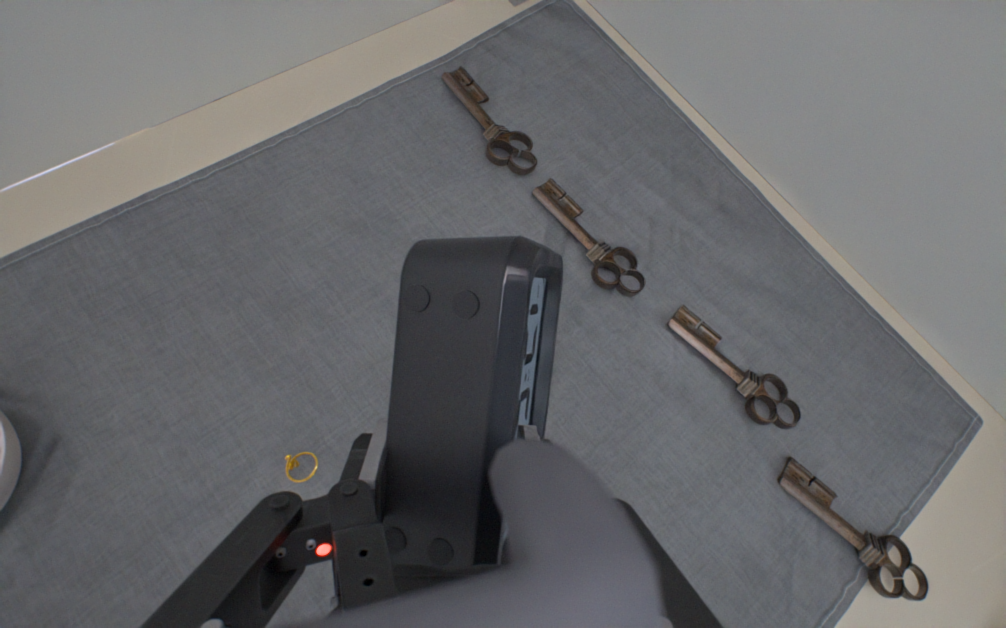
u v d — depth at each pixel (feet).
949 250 1.405
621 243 1.530
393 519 0.588
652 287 1.494
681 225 1.591
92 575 1.033
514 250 0.556
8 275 1.201
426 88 1.602
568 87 1.707
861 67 1.320
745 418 1.403
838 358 1.523
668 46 1.717
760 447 1.381
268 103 1.488
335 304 1.313
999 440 1.525
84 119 1.265
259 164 1.412
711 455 1.347
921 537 1.375
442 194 1.481
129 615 1.021
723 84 1.641
